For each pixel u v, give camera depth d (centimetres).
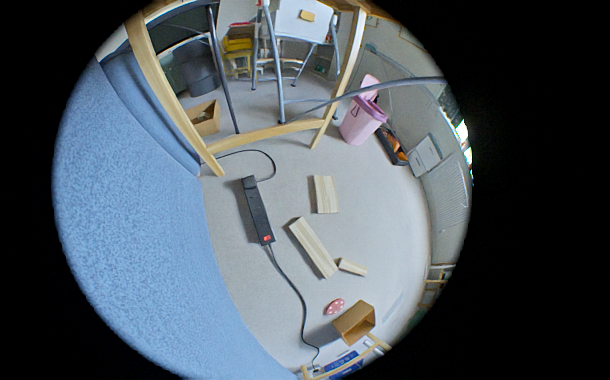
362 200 42.3
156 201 15.1
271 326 20.7
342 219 39.8
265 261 35.2
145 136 13.8
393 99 48.6
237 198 45.8
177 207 21.3
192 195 30.2
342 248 34.6
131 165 10.1
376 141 60.4
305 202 44.0
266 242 35.5
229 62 114.0
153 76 7.7
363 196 43.1
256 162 52.8
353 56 10.5
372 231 35.2
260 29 24.8
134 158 10.8
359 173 48.5
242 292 29.6
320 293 27.1
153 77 7.9
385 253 28.1
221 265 34.5
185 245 18.8
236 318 16.7
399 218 34.0
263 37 33.4
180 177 26.1
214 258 28.2
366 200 42.1
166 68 61.2
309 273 31.9
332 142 57.7
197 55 51.7
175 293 8.7
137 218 9.5
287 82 102.6
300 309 24.5
